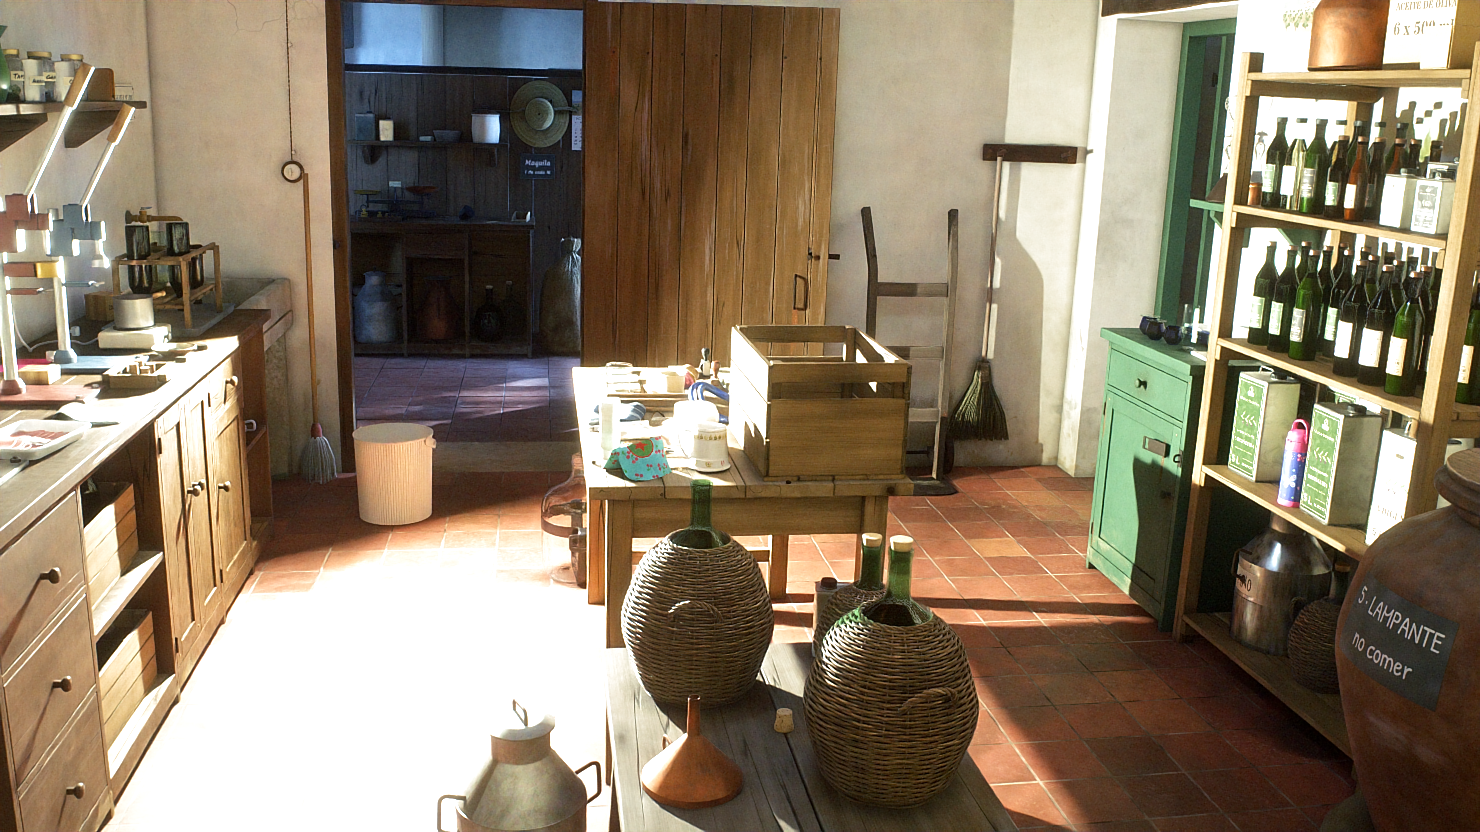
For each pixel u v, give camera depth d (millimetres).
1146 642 4041
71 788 2570
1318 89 3637
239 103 5095
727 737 2531
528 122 8079
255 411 4551
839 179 5560
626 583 2974
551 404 6883
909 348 5590
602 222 5297
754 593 2619
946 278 5744
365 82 7990
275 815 2895
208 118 5089
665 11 5071
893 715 2200
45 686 2468
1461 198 2756
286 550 4572
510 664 3731
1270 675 3577
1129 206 5586
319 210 5243
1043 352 5903
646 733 2535
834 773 2295
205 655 3699
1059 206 5747
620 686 2735
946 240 5701
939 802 2317
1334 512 3329
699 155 5191
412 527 4868
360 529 4823
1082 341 5759
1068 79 5613
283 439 5335
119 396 3188
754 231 5240
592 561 4160
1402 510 3071
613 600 2980
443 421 6449
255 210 5203
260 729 3285
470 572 4435
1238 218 3694
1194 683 3755
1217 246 4587
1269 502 3530
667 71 5125
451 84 8061
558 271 8064
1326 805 3090
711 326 5352
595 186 5265
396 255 8206
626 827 2202
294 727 3304
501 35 13402
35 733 2412
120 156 4662
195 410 3632
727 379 3935
